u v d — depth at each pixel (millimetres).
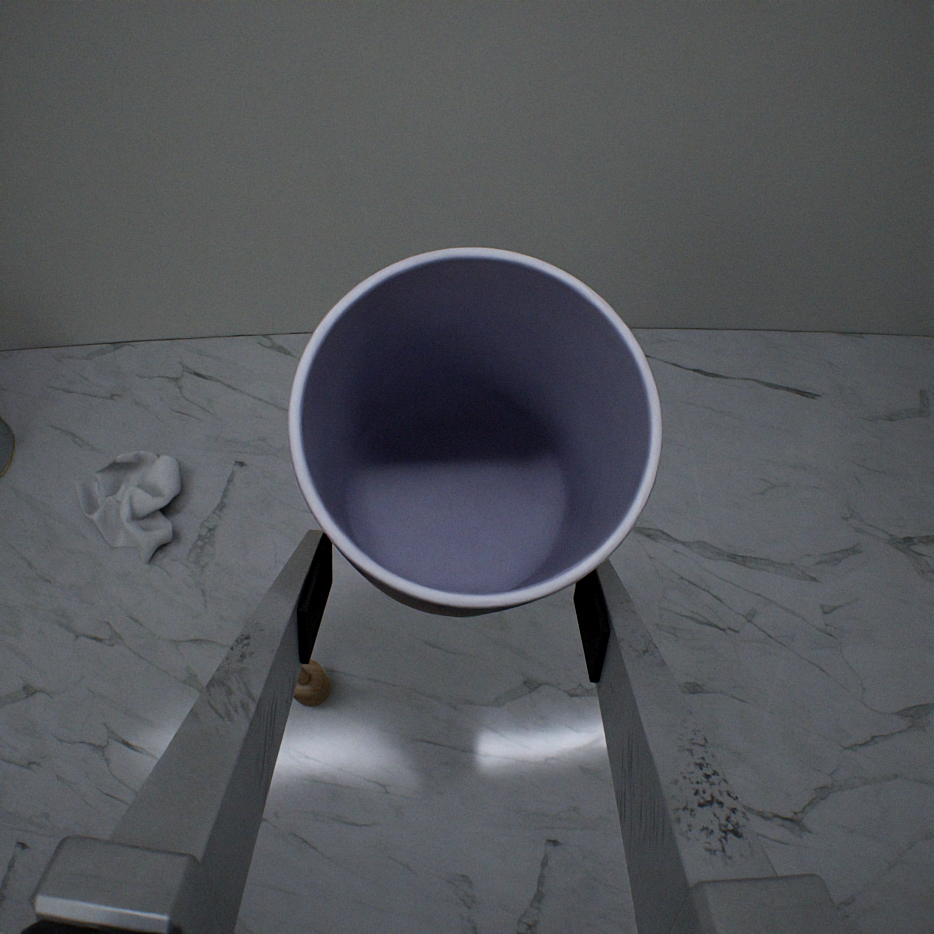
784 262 423
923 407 469
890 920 319
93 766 331
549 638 382
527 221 385
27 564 376
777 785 351
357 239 388
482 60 293
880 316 476
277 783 338
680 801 102
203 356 446
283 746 346
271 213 364
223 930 93
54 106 285
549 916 317
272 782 338
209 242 377
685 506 422
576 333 157
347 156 336
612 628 147
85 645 359
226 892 95
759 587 402
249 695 117
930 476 444
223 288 412
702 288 444
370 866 323
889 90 306
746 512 423
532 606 389
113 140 308
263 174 340
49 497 395
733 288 445
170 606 374
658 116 324
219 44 272
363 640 374
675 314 467
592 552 132
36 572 374
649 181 362
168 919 72
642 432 142
